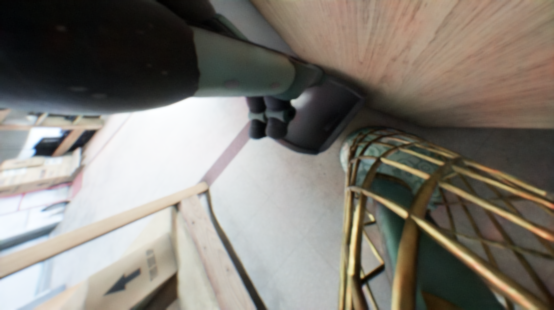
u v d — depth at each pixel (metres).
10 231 1.545
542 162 0.456
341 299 0.111
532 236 0.417
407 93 0.320
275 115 0.061
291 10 0.208
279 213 0.733
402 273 0.064
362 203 0.138
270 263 0.669
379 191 0.357
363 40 0.201
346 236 0.151
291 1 0.188
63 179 2.042
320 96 0.353
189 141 1.272
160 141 1.478
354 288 0.081
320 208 0.665
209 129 1.215
